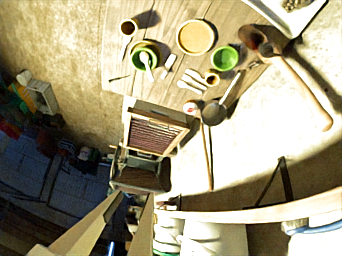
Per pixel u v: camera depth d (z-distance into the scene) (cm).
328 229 7.6
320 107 16.5
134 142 99.4
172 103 65.8
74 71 135.2
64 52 111.8
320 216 15.4
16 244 89.4
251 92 51.9
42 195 294.0
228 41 38.0
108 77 54.2
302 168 24.7
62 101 181.9
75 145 332.3
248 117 51.0
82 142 310.1
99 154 364.1
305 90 19.9
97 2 74.4
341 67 15.8
